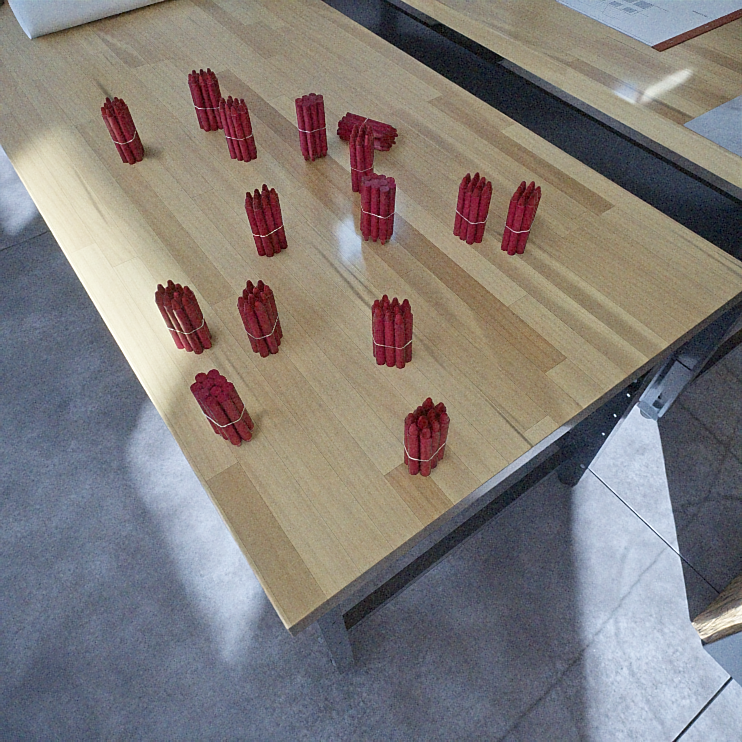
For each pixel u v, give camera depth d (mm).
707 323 812
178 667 1214
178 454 1512
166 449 1521
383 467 655
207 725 1151
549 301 801
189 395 717
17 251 1987
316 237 887
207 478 650
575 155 1361
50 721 1159
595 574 1314
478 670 1202
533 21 1308
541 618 1260
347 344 761
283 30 1301
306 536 609
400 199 938
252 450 670
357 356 749
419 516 620
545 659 1212
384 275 836
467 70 1514
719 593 1289
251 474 652
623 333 765
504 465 654
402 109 1098
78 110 1114
